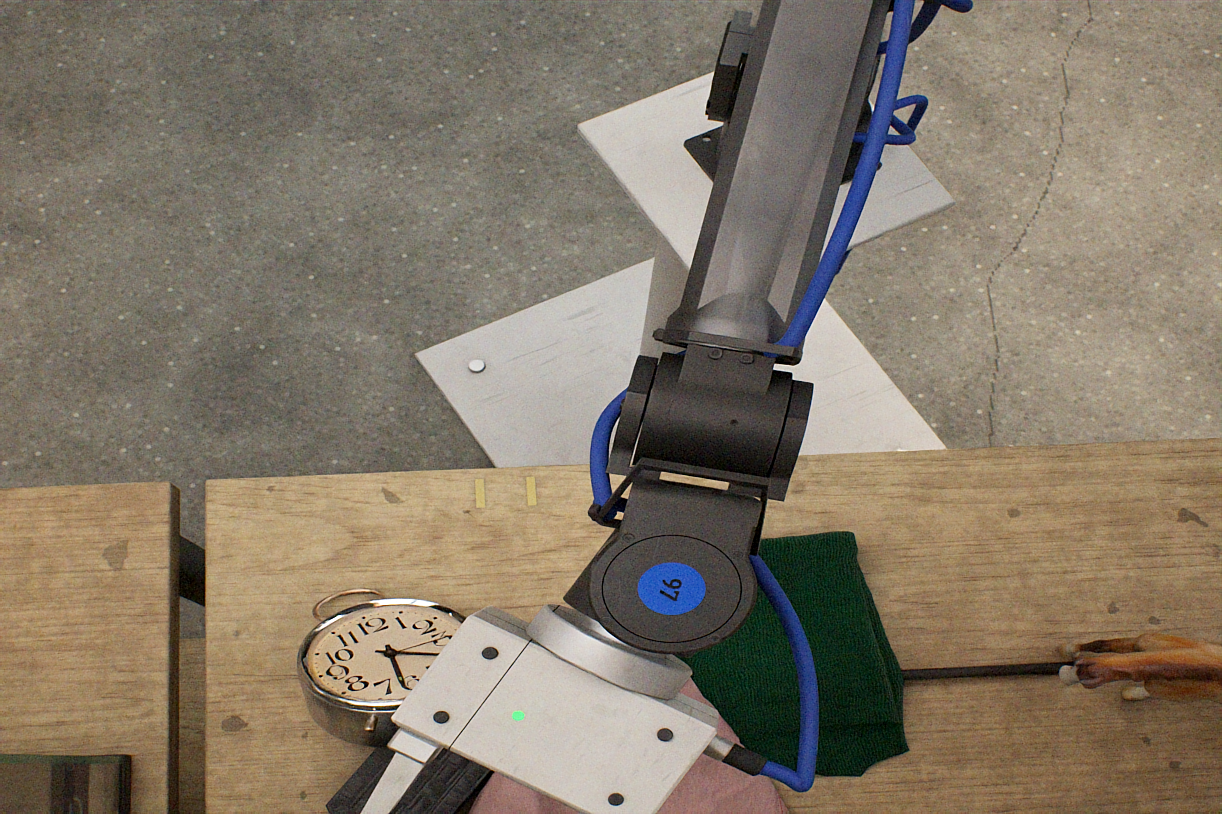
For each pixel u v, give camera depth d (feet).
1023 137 6.516
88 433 6.048
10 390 6.093
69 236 6.290
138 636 3.237
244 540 3.302
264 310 6.214
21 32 6.558
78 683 3.206
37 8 6.593
